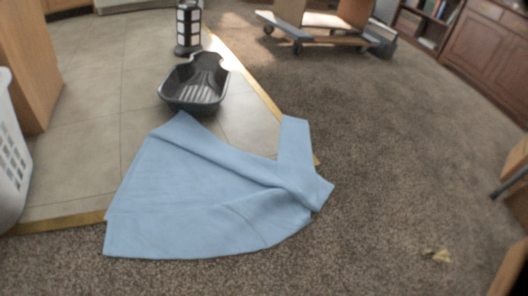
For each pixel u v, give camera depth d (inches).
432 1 65.93
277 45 48.17
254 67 38.93
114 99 29.17
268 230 17.59
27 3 19.06
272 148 24.62
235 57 41.09
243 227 17.45
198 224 17.54
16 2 16.61
